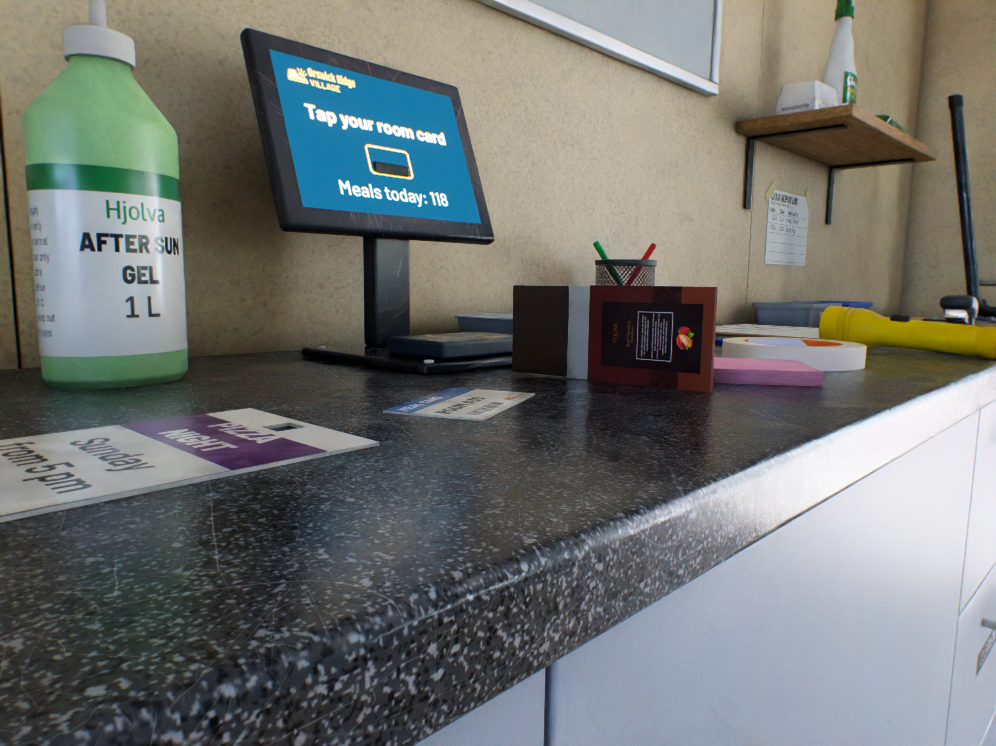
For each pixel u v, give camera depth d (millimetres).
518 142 862
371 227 587
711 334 427
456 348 524
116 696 111
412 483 231
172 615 138
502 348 560
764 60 1313
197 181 589
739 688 295
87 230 401
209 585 152
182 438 282
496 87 826
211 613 139
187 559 166
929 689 584
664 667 245
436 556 170
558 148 917
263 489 222
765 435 311
